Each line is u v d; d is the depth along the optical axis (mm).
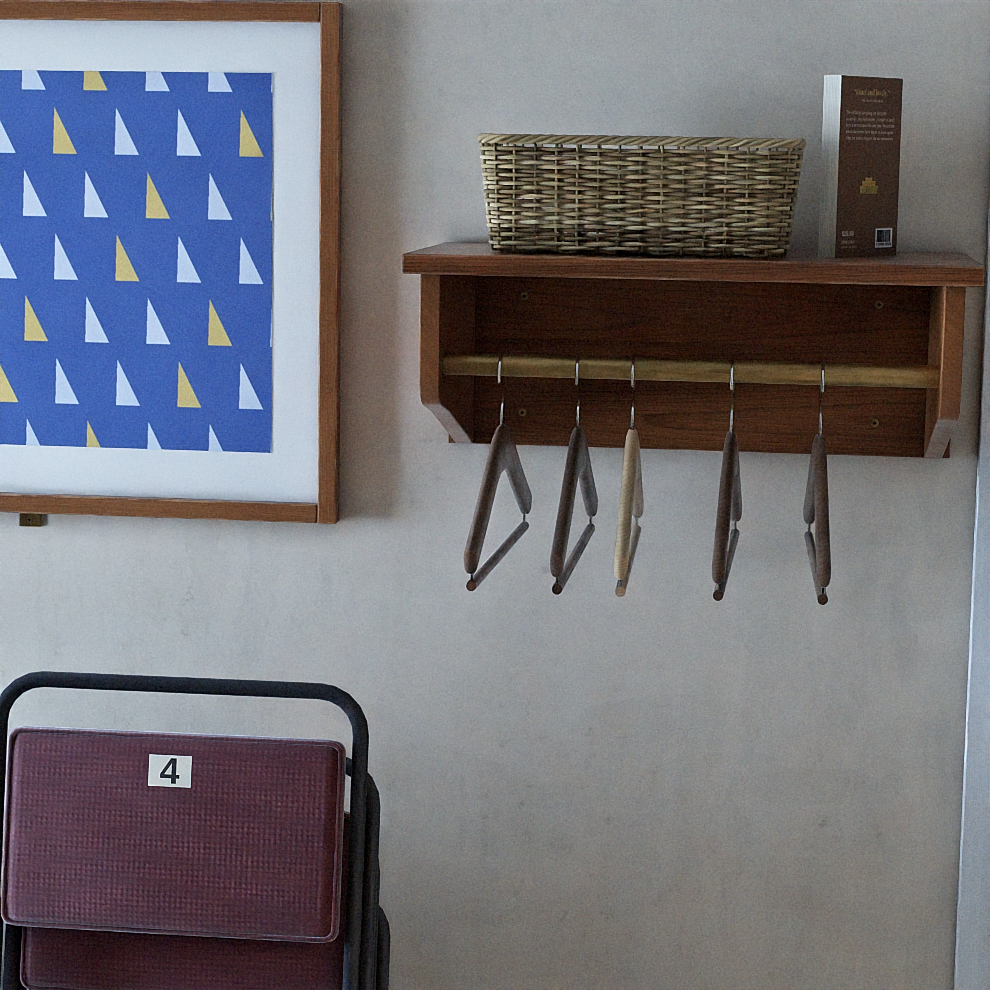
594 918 3054
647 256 2663
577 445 2654
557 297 2933
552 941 3065
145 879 2825
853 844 2999
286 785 2814
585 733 3022
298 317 2984
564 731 3025
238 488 3024
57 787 2847
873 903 3006
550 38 2909
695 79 2894
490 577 3010
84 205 2998
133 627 3077
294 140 2955
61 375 3032
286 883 2811
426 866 3072
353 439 3007
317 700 3060
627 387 2937
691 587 2980
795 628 2970
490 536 3003
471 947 3080
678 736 3008
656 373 2666
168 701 3085
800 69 2877
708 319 2914
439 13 2921
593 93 2911
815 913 3017
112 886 2829
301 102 2947
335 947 2863
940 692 2959
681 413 2933
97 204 2996
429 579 3020
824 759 2989
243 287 2987
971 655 2934
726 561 2505
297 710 3065
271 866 2813
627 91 2906
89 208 2998
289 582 3043
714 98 2894
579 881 3050
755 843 3014
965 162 2867
